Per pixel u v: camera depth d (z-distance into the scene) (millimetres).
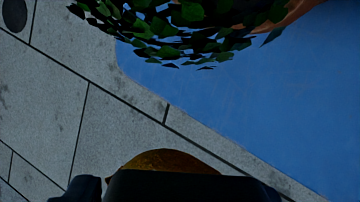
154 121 1512
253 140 443
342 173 400
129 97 1557
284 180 1286
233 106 451
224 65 450
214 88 460
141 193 99
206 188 105
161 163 215
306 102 410
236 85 446
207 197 99
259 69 430
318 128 407
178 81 482
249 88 439
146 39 279
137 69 510
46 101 1793
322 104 402
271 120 430
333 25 388
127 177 108
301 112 413
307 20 399
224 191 103
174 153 225
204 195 100
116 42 522
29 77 1831
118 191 99
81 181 214
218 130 464
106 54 1589
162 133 1501
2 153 2000
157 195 98
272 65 423
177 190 102
